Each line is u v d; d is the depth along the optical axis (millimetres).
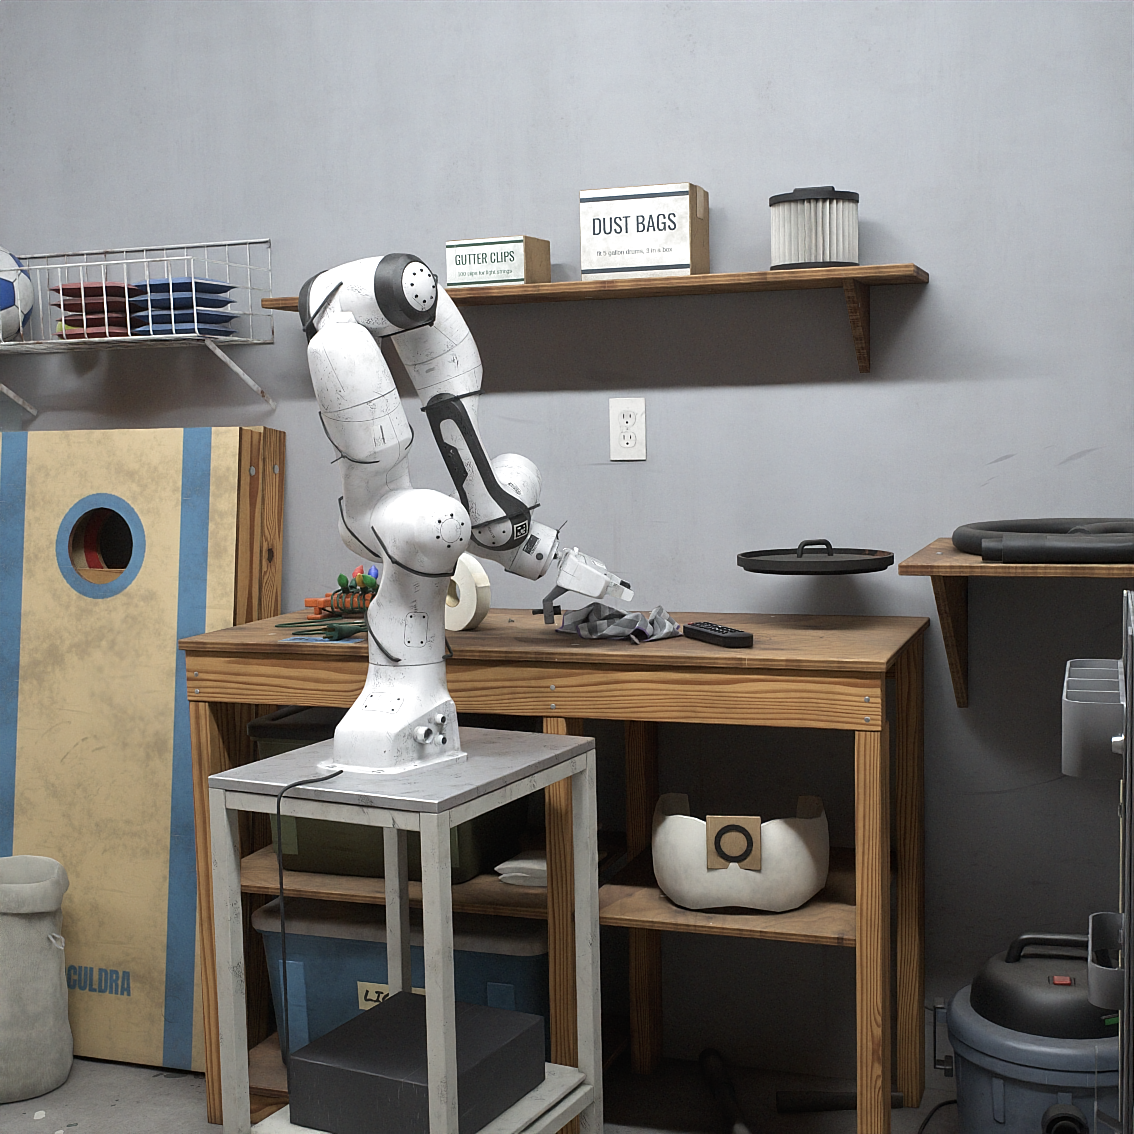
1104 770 1385
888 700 2840
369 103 3074
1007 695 2769
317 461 3183
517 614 2970
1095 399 2676
